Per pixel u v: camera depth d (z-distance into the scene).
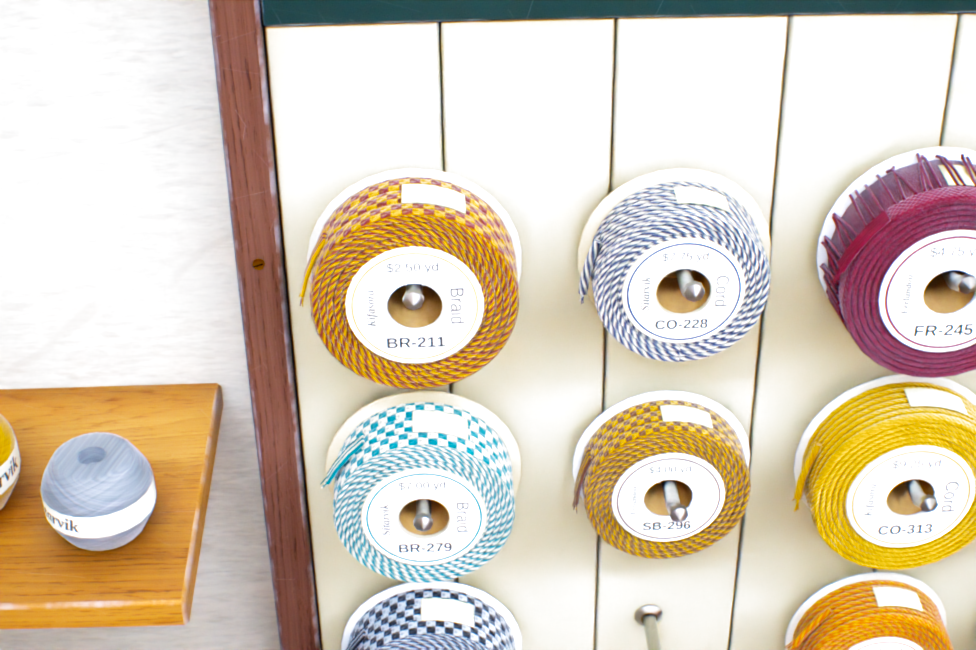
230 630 1.327
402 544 1.112
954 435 1.088
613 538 1.135
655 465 1.099
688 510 1.123
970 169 1.005
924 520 1.126
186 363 1.180
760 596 1.246
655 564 1.222
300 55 0.984
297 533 1.179
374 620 1.194
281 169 1.026
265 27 0.974
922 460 1.096
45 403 1.165
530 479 1.172
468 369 1.034
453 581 1.223
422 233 0.976
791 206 1.058
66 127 1.072
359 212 0.988
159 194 1.103
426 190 0.993
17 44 1.038
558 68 0.997
